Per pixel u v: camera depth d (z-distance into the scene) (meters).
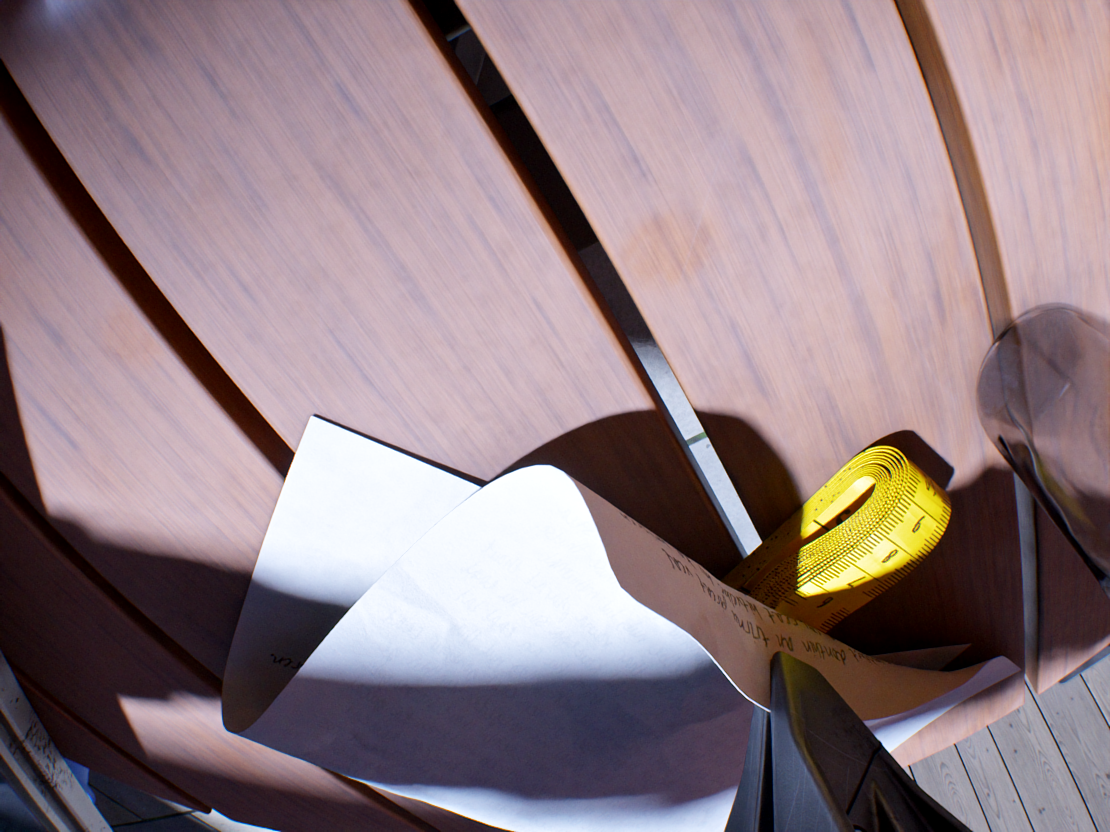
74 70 0.107
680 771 0.202
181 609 0.185
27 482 0.158
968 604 0.212
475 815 0.200
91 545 0.170
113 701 0.209
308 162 0.125
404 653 0.171
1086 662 1.293
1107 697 1.205
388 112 0.122
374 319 0.144
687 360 0.155
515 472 0.150
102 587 0.183
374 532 0.172
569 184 0.133
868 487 0.170
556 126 0.127
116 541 0.170
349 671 0.168
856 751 0.134
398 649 0.170
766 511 0.180
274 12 0.109
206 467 0.160
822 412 0.165
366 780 0.185
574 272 0.143
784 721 0.133
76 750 0.229
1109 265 0.148
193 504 0.165
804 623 0.168
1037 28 0.116
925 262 0.146
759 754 0.134
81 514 0.165
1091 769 1.117
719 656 0.131
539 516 0.159
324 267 0.137
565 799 0.198
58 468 0.156
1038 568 0.210
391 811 0.254
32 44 0.102
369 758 0.178
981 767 1.280
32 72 0.105
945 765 1.333
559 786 0.195
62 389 0.145
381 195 0.131
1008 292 0.152
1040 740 1.240
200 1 0.105
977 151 0.133
